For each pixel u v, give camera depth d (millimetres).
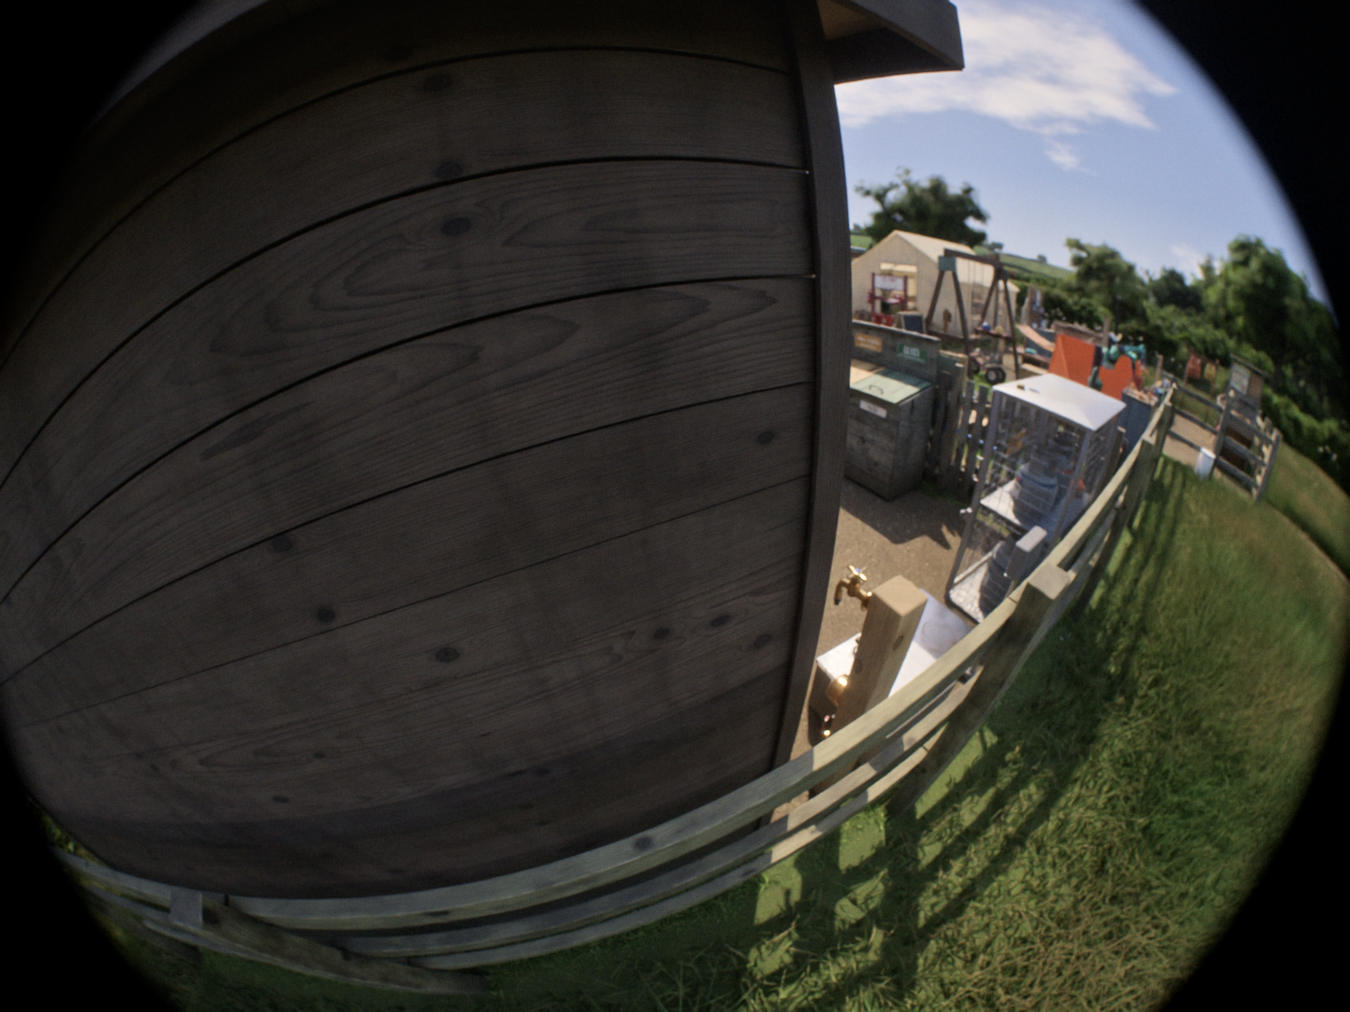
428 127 206
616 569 475
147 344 157
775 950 901
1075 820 897
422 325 285
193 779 318
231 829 389
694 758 766
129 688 226
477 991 709
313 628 347
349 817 492
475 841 645
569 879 447
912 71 255
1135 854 531
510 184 260
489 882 434
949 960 652
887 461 2941
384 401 300
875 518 2930
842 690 1140
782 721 815
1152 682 1155
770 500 523
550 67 213
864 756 1433
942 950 698
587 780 660
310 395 267
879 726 598
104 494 166
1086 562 1250
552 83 222
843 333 431
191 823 337
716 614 579
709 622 580
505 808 618
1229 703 652
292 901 319
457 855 656
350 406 288
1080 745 1167
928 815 1203
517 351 330
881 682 948
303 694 370
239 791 373
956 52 186
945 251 4388
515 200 268
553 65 213
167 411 193
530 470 384
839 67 329
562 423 374
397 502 342
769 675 721
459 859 666
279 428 263
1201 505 2133
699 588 539
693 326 381
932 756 1011
